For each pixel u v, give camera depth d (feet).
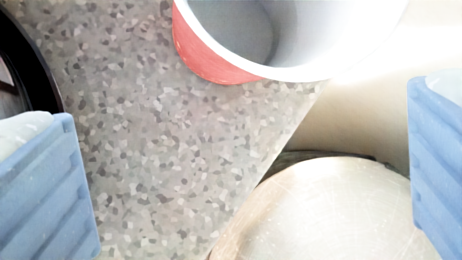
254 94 0.950
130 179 0.890
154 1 0.936
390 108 2.243
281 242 1.990
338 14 0.750
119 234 0.876
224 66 0.721
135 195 0.888
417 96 0.262
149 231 0.885
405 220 2.098
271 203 2.030
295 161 2.153
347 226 2.032
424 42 1.692
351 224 2.037
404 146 2.486
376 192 2.099
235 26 0.955
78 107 0.889
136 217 0.884
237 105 0.941
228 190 0.919
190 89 0.929
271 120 0.950
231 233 2.013
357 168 2.130
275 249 1.983
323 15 0.797
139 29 0.925
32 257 0.241
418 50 1.751
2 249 0.218
